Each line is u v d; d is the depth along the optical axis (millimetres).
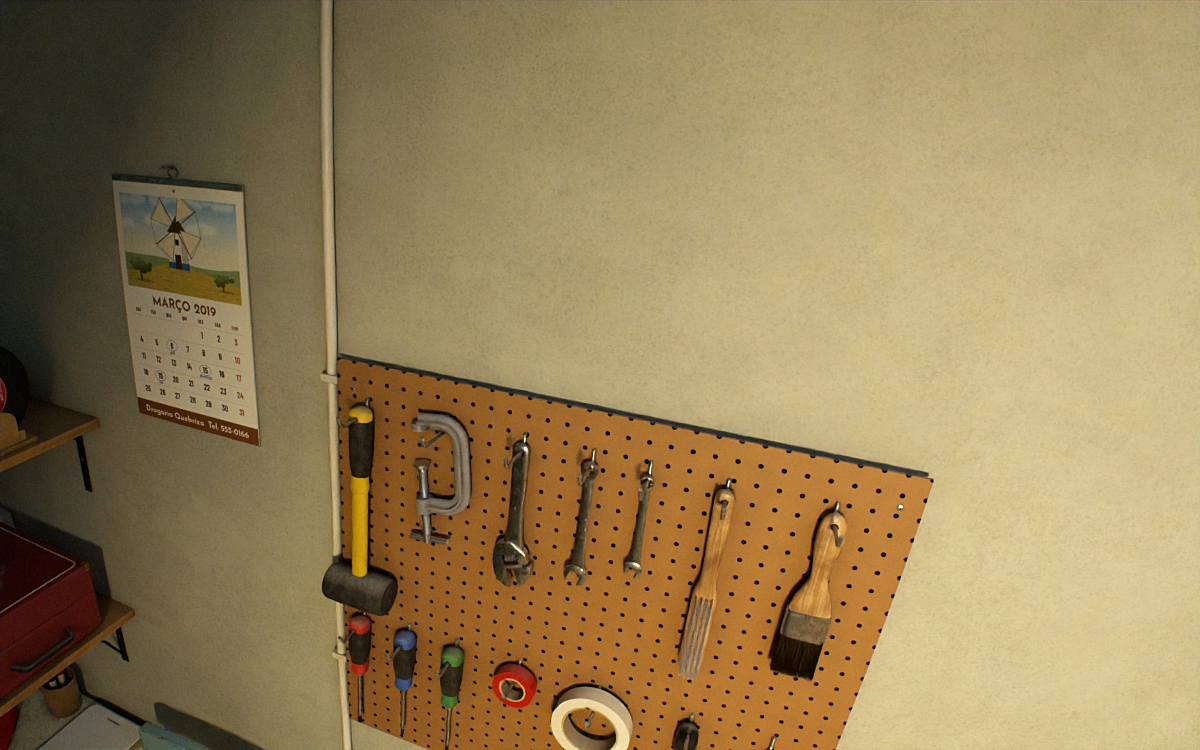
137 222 1012
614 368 817
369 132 835
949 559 742
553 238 794
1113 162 572
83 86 977
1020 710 762
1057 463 670
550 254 801
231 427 1072
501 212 807
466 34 756
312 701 1227
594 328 810
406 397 912
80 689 1564
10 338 1229
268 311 978
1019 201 614
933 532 740
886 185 654
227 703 1334
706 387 784
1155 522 646
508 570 919
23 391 1072
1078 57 557
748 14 651
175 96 922
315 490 1055
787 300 723
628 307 788
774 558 796
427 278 869
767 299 730
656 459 810
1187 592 650
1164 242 573
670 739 934
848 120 649
